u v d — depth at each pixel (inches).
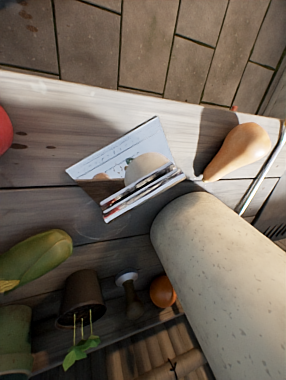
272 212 21.10
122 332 15.10
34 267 8.15
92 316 12.43
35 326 14.58
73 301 10.89
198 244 9.15
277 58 45.23
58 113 7.07
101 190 9.76
